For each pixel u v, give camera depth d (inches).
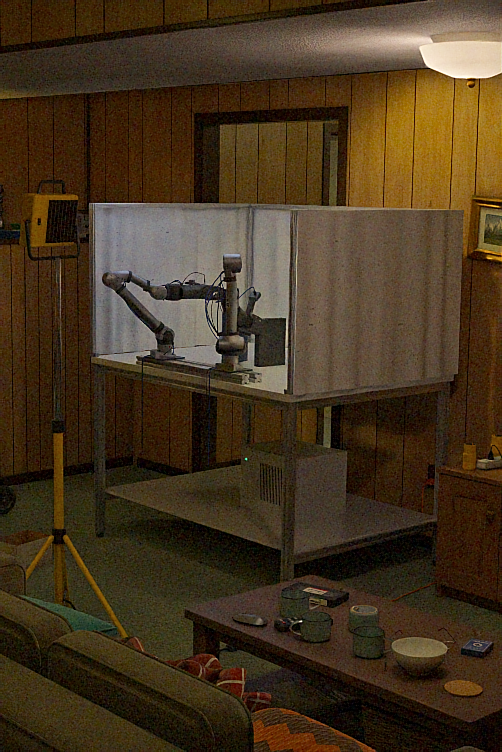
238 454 305.51
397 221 209.40
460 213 219.40
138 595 210.58
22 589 150.31
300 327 197.63
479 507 203.37
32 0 149.73
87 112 308.01
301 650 140.79
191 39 139.35
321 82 250.64
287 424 200.85
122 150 300.09
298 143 306.50
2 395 281.48
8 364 281.56
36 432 288.64
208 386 215.02
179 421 293.27
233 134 292.44
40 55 159.51
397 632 146.93
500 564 201.10
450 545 208.41
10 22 153.60
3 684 95.62
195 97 279.00
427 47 131.31
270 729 107.04
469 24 123.03
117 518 258.69
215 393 213.77
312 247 197.91
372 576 222.74
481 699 128.03
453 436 234.00
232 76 186.27
